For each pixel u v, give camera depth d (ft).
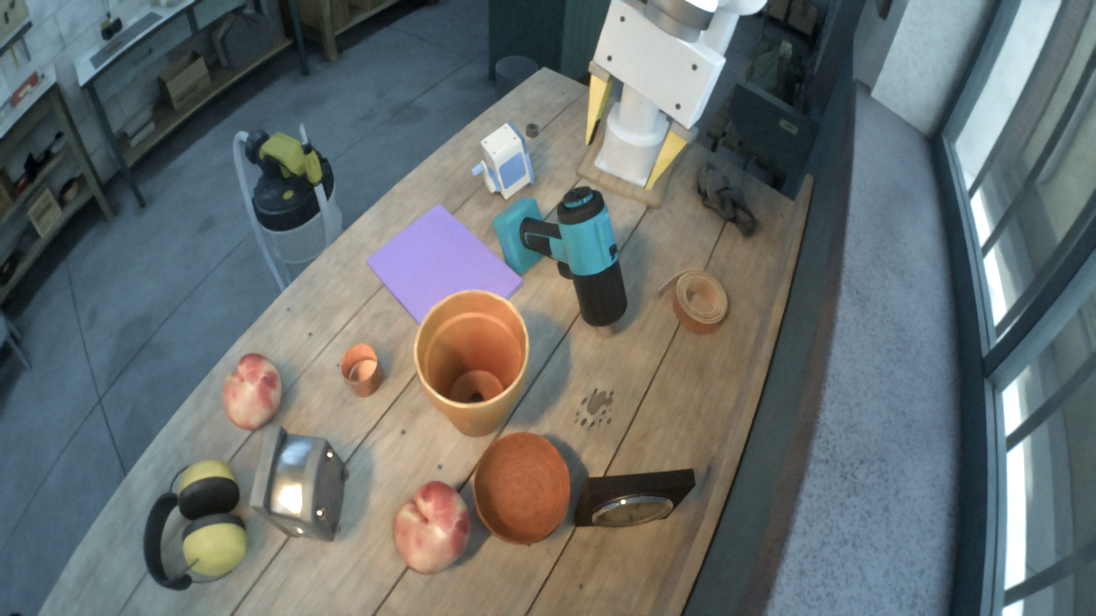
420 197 2.757
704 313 2.338
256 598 1.437
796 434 0.944
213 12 6.192
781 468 1.216
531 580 1.652
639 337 2.326
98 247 5.765
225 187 6.776
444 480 1.841
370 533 1.676
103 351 4.710
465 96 8.580
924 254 1.212
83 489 3.584
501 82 7.527
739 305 2.505
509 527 1.707
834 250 1.273
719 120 6.170
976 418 0.818
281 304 2.232
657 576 1.690
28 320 4.635
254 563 1.512
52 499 3.326
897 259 1.175
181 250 5.917
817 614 0.640
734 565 1.193
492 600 1.594
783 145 4.030
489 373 2.097
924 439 0.839
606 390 2.145
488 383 2.071
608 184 2.910
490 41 8.393
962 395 0.921
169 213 6.349
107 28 5.011
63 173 5.581
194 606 1.341
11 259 4.344
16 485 3.150
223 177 6.921
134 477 1.563
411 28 10.310
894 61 1.676
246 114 8.048
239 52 7.830
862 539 0.714
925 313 1.063
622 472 1.930
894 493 0.766
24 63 3.811
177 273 5.662
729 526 1.458
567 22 7.328
